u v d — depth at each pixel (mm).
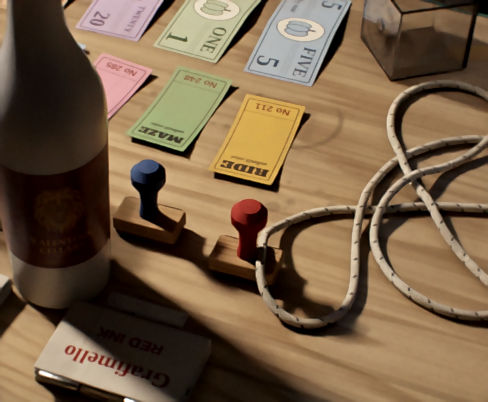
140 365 741
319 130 958
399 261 844
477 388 756
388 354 776
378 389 753
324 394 748
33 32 652
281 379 756
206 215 873
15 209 728
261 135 948
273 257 817
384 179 914
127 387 727
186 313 797
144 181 808
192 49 1038
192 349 753
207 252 843
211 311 799
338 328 792
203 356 751
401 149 923
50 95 669
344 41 1060
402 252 852
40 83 666
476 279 833
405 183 889
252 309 802
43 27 652
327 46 1043
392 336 788
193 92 988
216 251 819
